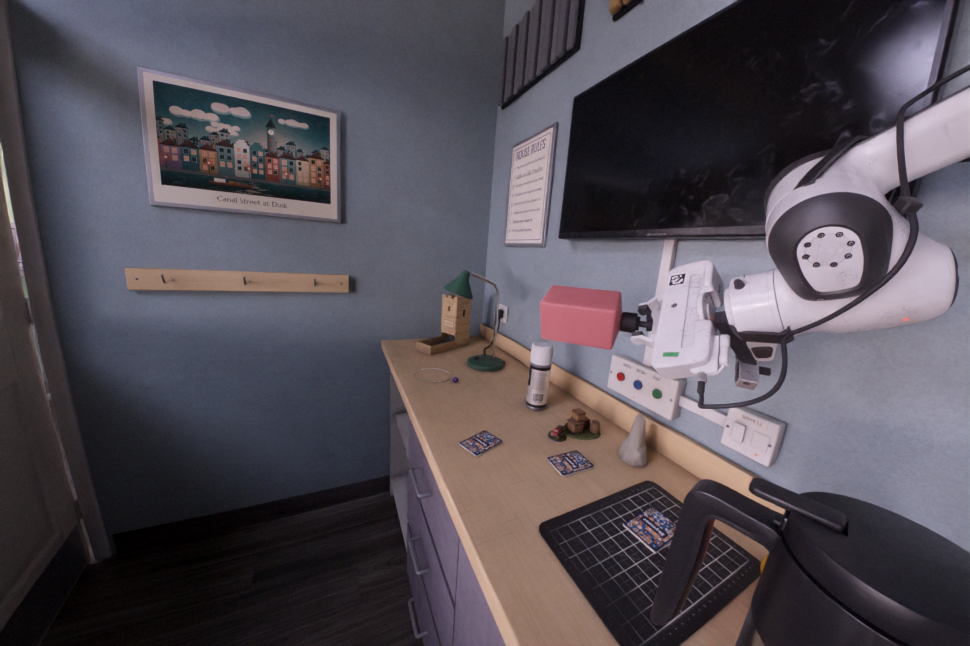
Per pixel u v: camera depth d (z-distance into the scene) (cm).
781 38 48.4
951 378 38.4
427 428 78.4
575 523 52.6
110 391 110.2
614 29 87.5
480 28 142.0
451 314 144.3
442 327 148.9
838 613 17.2
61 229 96.3
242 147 112.4
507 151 145.6
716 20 57.1
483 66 146.4
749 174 53.5
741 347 44.7
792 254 29.8
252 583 116.4
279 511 146.5
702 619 38.4
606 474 66.2
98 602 102.6
